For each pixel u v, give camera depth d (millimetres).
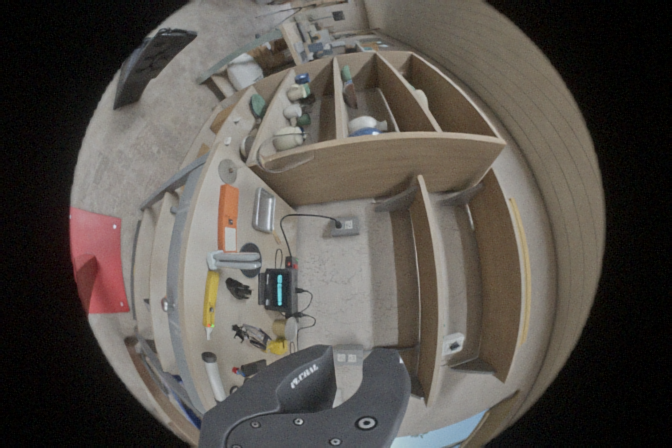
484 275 482
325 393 76
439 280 384
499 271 386
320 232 744
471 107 416
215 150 304
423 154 446
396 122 821
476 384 311
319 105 1096
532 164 530
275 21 1483
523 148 578
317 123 1010
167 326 295
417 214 556
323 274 680
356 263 667
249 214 435
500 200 379
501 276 371
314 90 1044
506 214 353
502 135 690
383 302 592
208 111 959
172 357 243
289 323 459
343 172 547
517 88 347
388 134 403
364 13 2260
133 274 380
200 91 786
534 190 523
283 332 424
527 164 579
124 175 332
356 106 702
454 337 362
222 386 163
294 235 717
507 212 347
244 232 407
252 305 387
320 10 2143
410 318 546
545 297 317
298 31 752
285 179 570
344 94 667
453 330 478
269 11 1107
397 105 700
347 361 473
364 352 516
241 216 400
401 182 604
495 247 421
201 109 873
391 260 640
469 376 353
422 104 433
